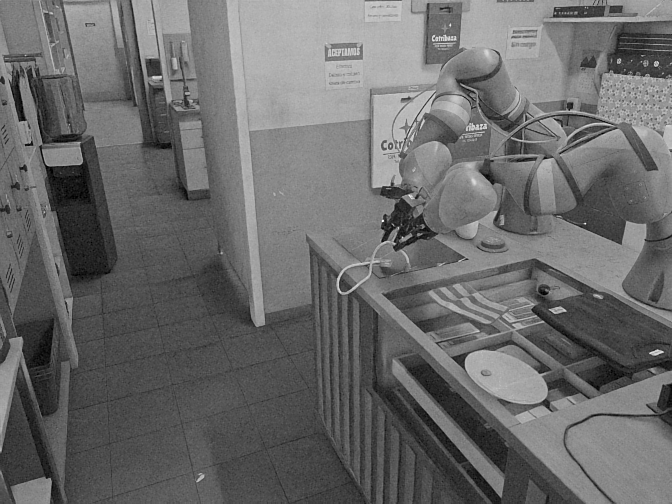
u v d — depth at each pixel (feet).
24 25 15.439
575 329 4.179
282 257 9.904
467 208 4.361
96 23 37.732
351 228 6.473
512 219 7.032
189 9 11.207
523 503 3.342
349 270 5.405
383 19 8.987
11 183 6.742
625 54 9.316
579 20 9.401
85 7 37.137
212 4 9.119
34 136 11.725
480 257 5.621
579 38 10.522
